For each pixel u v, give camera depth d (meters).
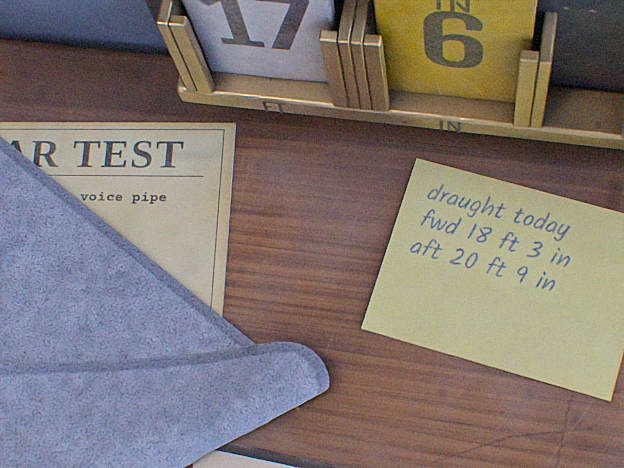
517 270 0.517
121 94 0.561
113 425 0.500
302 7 0.454
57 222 0.541
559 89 0.503
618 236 0.517
